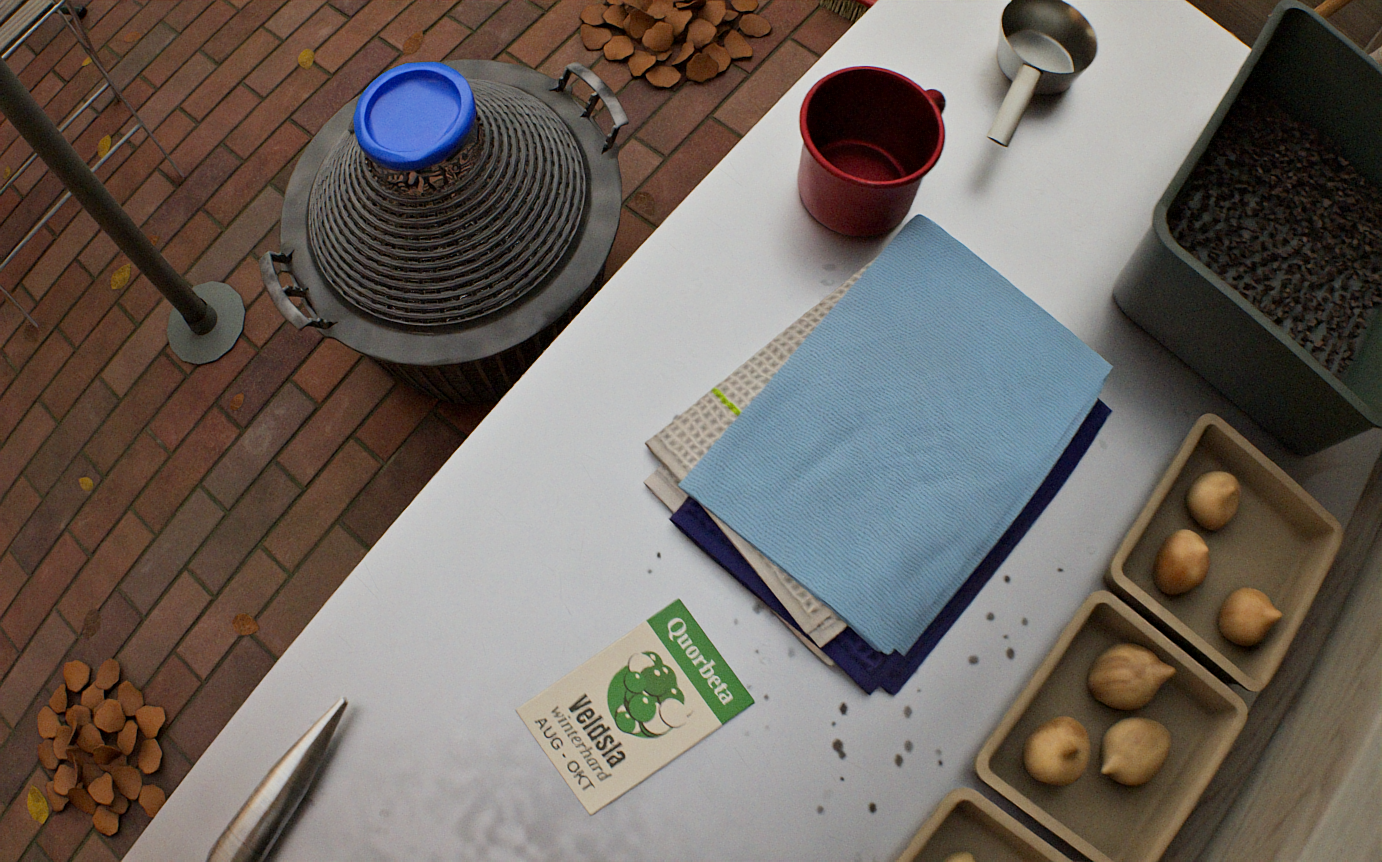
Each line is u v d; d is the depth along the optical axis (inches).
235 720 24.54
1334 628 25.39
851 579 24.43
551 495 26.35
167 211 66.12
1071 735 23.01
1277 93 29.63
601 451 26.68
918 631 24.90
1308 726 23.13
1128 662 24.00
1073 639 25.45
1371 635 22.89
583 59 69.57
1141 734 23.44
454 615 25.46
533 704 24.75
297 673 24.94
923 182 29.00
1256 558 26.08
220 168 67.07
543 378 27.19
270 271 50.91
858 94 27.26
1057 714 24.93
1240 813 23.43
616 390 27.13
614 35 70.19
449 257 49.40
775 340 26.75
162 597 59.02
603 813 24.22
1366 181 29.36
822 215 27.94
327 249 51.06
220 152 67.45
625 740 24.56
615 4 70.24
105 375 62.75
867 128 28.70
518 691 24.99
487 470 26.49
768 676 25.21
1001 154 29.35
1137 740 23.36
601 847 23.98
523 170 50.11
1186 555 24.59
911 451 25.33
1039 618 25.68
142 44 70.31
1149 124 29.87
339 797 24.11
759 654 25.35
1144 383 27.48
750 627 25.53
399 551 25.87
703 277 28.05
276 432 61.89
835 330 26.20
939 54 30.29
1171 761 24.57
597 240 53.10
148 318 63.93
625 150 67.57
